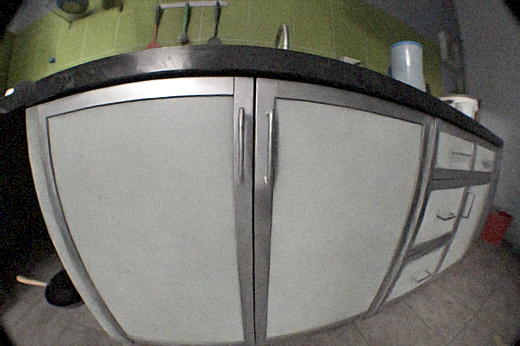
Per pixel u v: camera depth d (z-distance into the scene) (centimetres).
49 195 21.7
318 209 33.1
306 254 35.6
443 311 42.9
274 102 26.1
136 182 25.9
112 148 23.6
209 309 35.7
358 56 81.3
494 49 57.8
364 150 31.7
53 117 19.1
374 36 78.9
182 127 25.2
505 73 56.1
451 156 38.4
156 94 22.6
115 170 24.6
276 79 25.2
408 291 53.7
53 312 32.2
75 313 37.5
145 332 35.5
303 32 73.6
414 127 32.8
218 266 32.7
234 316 37.7
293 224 33.0
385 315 50.8
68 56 51.5
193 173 27.4
